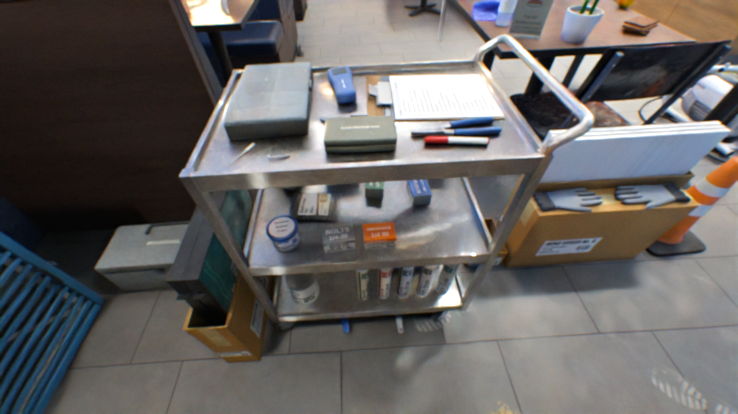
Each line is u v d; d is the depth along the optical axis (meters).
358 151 0.632
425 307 1.102
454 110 0.729
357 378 1.111
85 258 1.488
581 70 2.684
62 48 0.946
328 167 0.580
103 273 1.236
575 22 1.158
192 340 1.214
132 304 1.322
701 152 1.115
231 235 0.740
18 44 0.931
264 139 0.676
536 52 1.184
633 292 1.306
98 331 1.247
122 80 1.028
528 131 0.643
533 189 0.652
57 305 1.114
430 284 1.092
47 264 1.084
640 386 1.075
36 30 0.906
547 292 1.315
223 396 1.082
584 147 1.065
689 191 1.318
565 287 1.328
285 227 0.857
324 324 1.247
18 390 1.023
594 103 1.475
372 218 0.963
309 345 1.192
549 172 1.148
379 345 1.187
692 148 1.098
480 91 0.787
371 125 0.643
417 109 0.735
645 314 1.242
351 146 0.622
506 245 1.377
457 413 1.032
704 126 1.070
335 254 0.877
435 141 0.638
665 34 1.239
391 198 1.018
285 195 1.039
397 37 3.301
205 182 0.589
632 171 1.169
